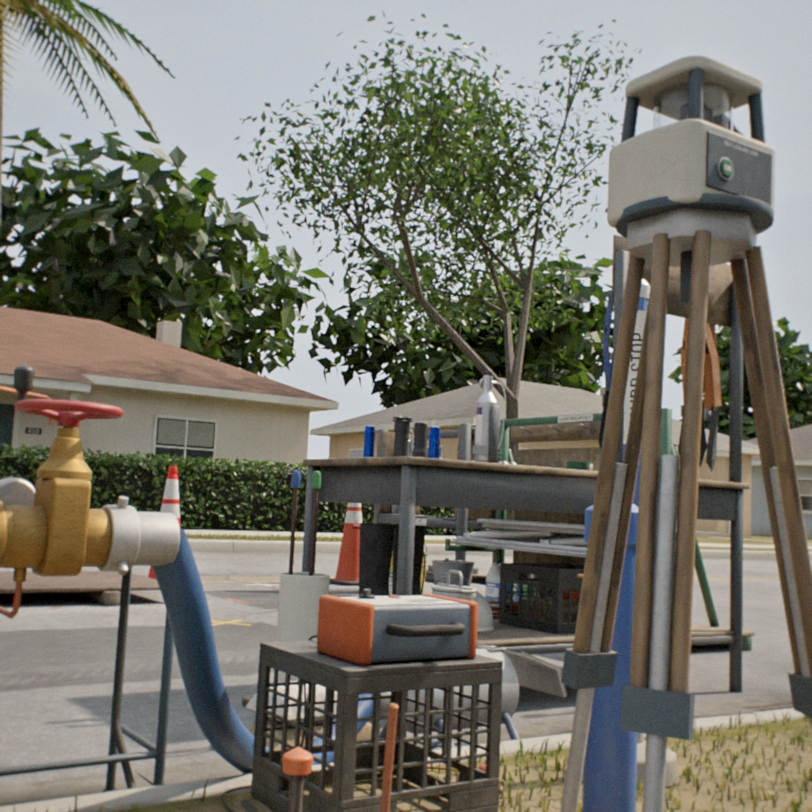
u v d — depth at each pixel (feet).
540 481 11.527
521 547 19.087
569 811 4.418
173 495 24.777
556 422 20.051
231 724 6.115
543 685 9.390
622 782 5.401
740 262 4.218
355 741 5.258
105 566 5.002
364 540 11.683
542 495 11.532
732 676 13.325
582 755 4.412
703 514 13.111
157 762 6.757
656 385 3.800
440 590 8.825
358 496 11.581
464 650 5.797
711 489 13.231
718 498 13.300
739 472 13.451
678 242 4.009
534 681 9.489
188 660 5.599
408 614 5.589
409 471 10.469
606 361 12.717
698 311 3.805
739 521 13.493
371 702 8.261
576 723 4.414
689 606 3.535
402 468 10.547
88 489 4.876
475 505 10.965
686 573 3.560
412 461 10.419
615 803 5.385
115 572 23.523
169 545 5.138
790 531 3.989
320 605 5.811
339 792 5.219
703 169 3.873
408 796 5.425
